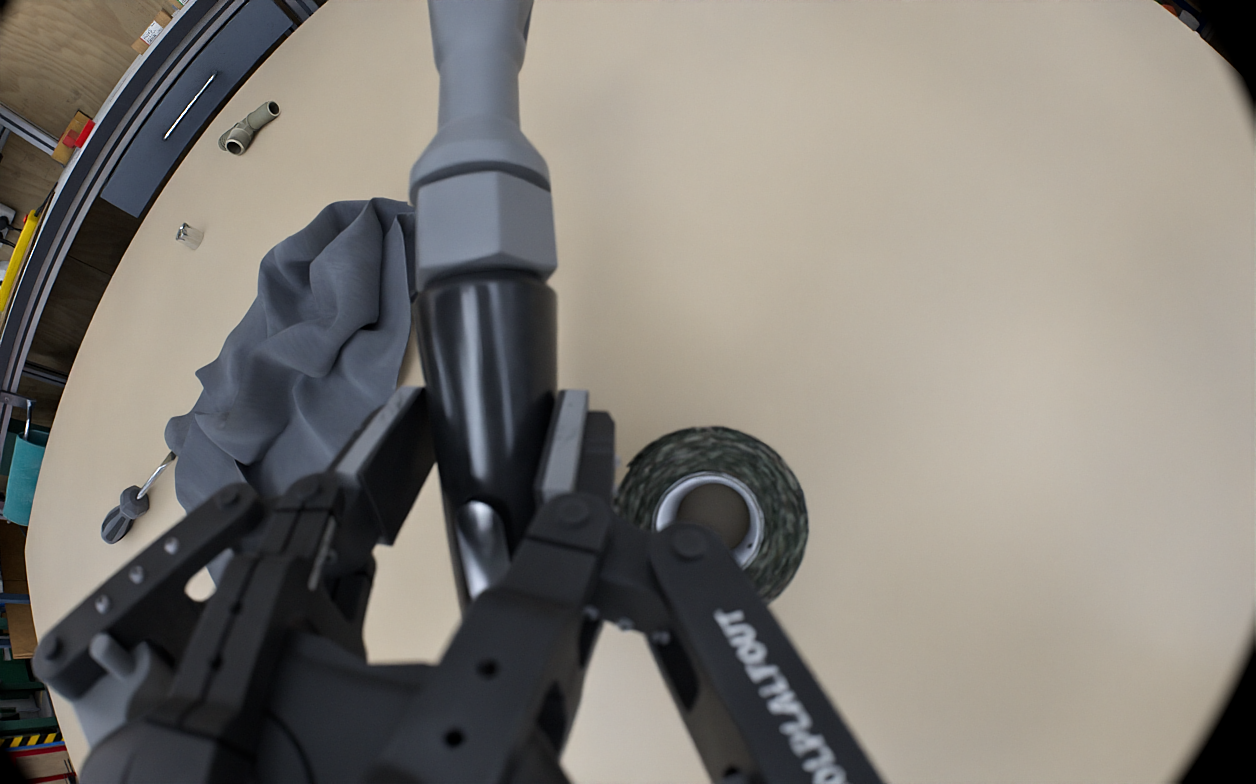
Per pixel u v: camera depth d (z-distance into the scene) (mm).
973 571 134
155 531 272
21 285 386
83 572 319
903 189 180
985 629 126
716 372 184
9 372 430
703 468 127
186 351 311
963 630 129
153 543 57
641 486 130
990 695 116
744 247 195
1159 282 126
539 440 104
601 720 158
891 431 158
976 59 185
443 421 101
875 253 177
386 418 98
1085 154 153
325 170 306
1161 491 108
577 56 260
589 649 69
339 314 211
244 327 283
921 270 170
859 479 158
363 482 82
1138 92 144
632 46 250
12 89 396
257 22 496
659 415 186
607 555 71
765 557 116
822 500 160
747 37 229
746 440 125
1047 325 146
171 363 317
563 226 223
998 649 121
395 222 233
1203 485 97
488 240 99
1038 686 109
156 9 616
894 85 195
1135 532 110
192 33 432
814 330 177
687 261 200
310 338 210
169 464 261
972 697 119
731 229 199
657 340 194
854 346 171
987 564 133
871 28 209
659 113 228
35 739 614
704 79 227
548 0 293
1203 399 106
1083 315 140
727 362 184
